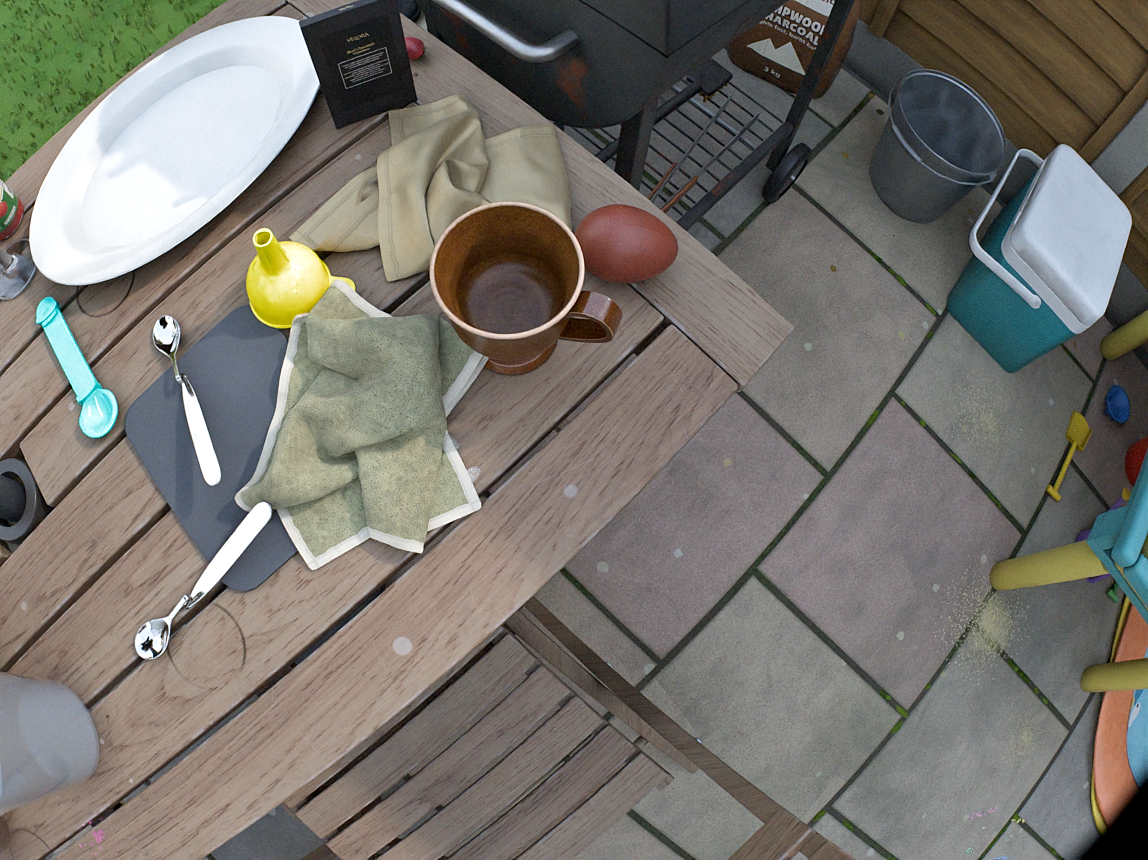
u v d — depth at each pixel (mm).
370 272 545
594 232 494
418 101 614
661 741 903
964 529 1127
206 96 623
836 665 1044
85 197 580
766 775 970
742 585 1116
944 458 1186
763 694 1032
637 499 1179
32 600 434
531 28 642
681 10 497
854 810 923
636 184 793
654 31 514
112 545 457
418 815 599
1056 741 914
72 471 479
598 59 599
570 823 595
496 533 466
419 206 529
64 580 443
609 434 492
